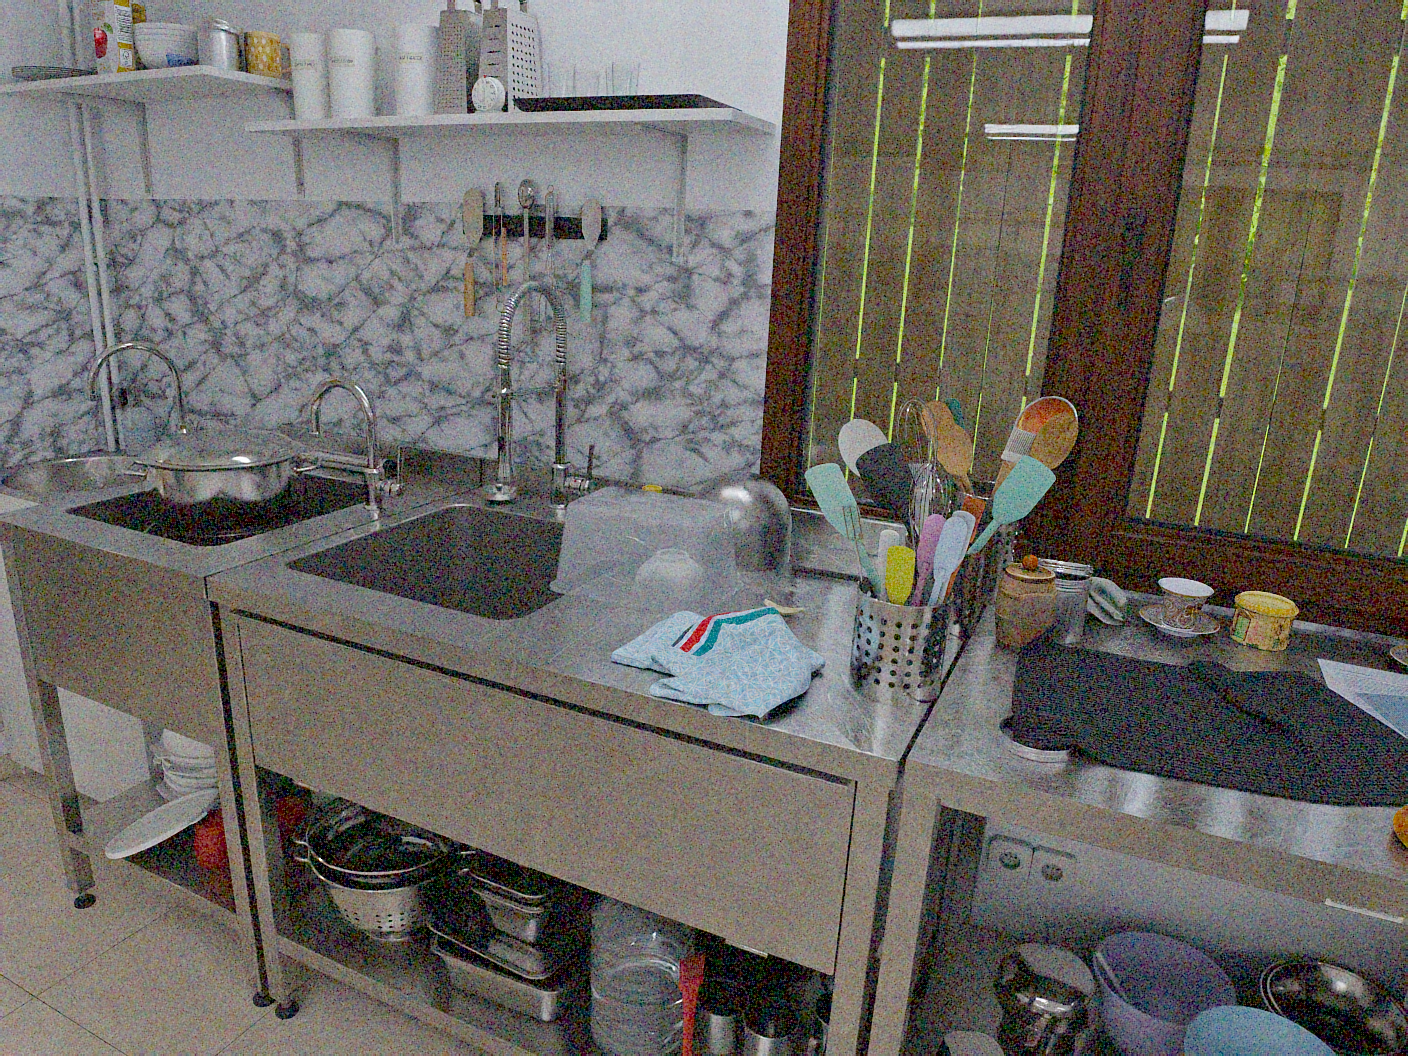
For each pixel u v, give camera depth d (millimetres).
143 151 2363
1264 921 1667
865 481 1431
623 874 1308
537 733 1309
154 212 2412
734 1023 1490
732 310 1808
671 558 1518
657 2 1717
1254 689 1263
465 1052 1735
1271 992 1573
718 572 1652
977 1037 1484
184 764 2036
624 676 1243
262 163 2216
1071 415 1501
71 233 2414
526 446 2092
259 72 2025
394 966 1657
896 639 1183
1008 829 1837
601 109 1612
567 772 1304
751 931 1238
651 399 1930
